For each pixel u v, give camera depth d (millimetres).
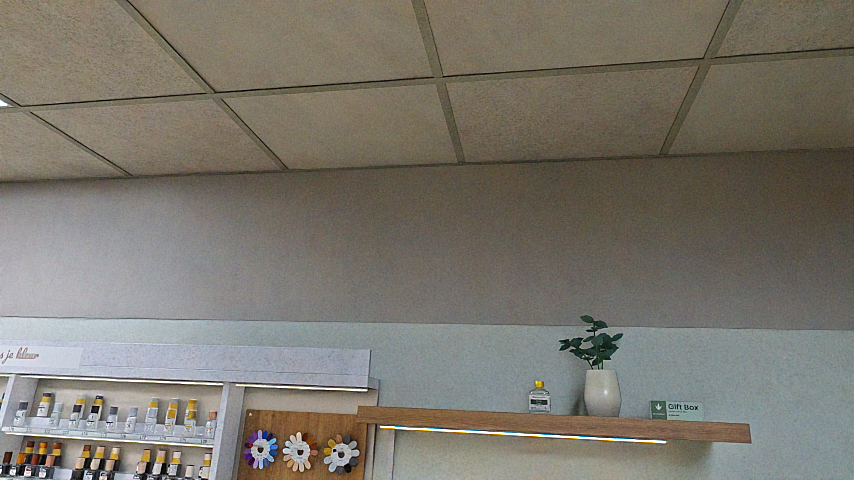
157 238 1868
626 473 1389
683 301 1489
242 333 1704
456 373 1545
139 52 1277
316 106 1461
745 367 1414
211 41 1227
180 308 1767
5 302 1901
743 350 1428
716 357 1434
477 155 1687
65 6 1141
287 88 1379
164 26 1187
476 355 1550
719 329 1454
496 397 1505
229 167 1855
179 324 1754
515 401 1492
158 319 1774
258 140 1651
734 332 1445
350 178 1802
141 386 1689
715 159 1596
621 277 1540
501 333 1557
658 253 1542
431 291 1630
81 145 1741
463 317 1587
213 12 1137
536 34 1151
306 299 1696
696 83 1278
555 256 1594
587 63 1234
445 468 1472
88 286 1858
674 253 1534
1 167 1949
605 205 1614
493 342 1553
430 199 1725
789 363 1398
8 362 1680
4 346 1701
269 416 1575
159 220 1889
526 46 1189
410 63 1268
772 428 1360
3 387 1778
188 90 1419
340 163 1783
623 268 1547
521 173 1695
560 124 1491
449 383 1540
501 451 1459
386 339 1613
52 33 1226
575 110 1422
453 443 1488
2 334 1866
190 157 1796
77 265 1894
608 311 1517
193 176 1921
